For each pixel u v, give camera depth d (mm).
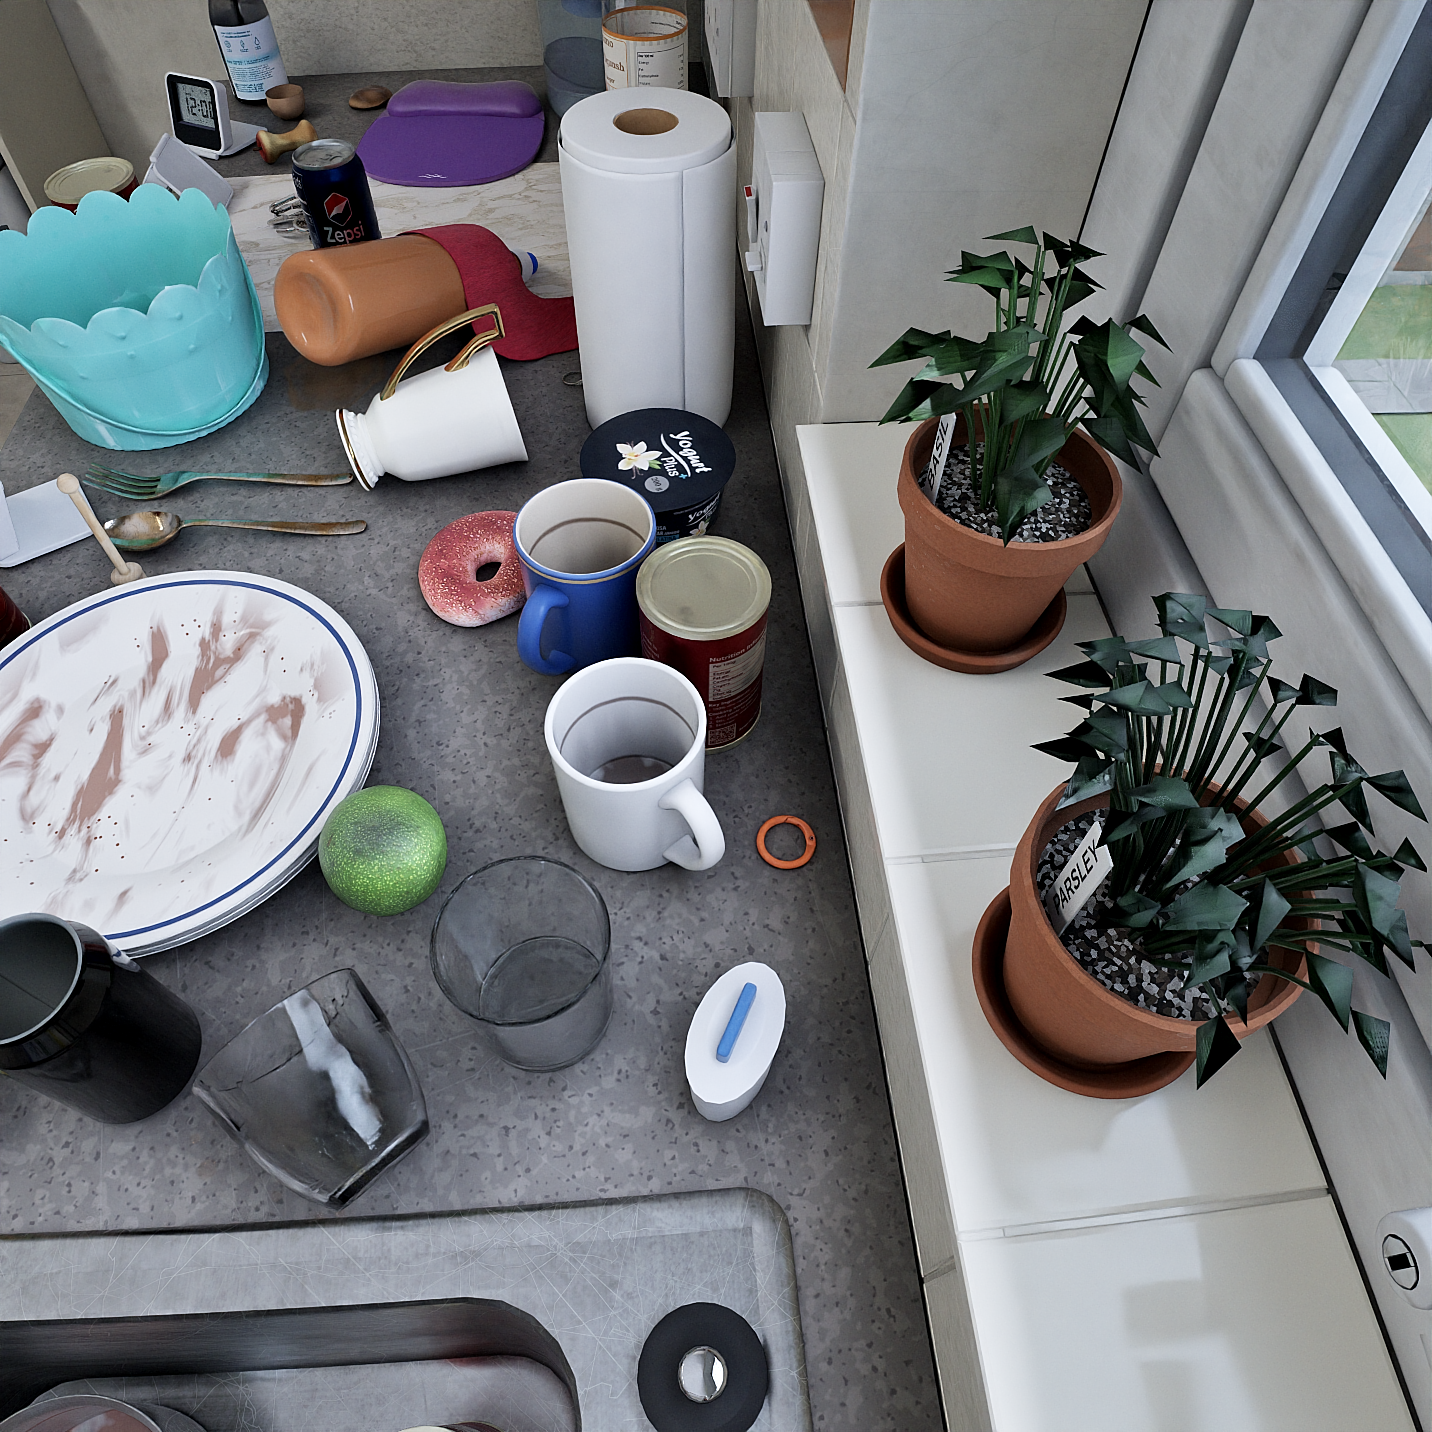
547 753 597
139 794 555
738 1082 434
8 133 1874
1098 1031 302
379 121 1080
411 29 1162
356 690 580
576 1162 462
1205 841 229
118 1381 536
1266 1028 363
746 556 542
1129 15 401
